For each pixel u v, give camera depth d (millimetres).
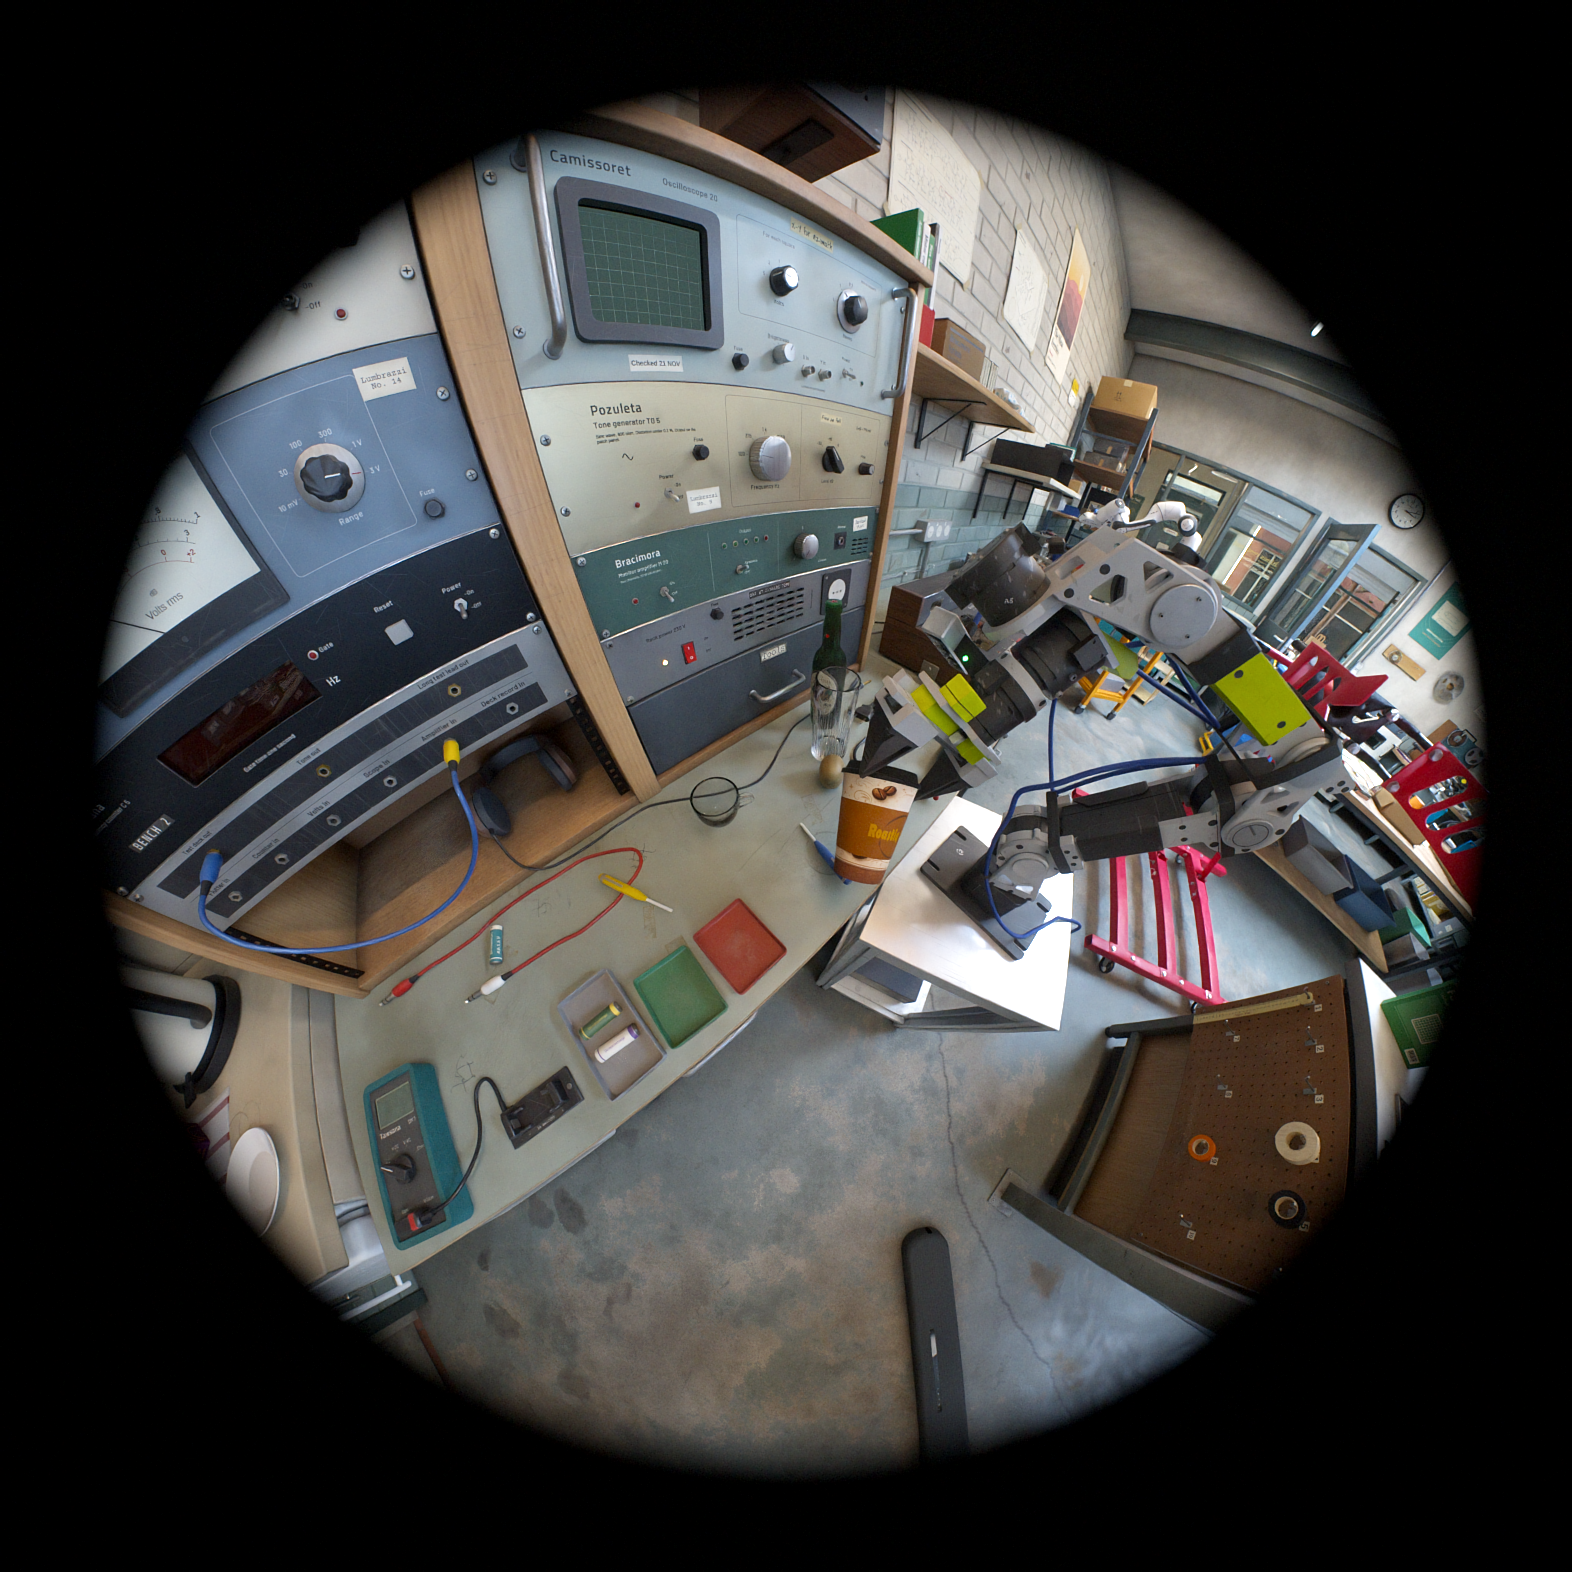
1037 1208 467
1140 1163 419
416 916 313
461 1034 255
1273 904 1055
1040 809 360
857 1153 703
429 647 193
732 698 495
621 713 361
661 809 468
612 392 172
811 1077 848
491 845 391
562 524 216
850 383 281
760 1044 909
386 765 205
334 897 273
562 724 556
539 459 173
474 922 339
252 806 122
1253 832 170
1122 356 1219
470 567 186
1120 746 1870
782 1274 484
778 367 228
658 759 459
